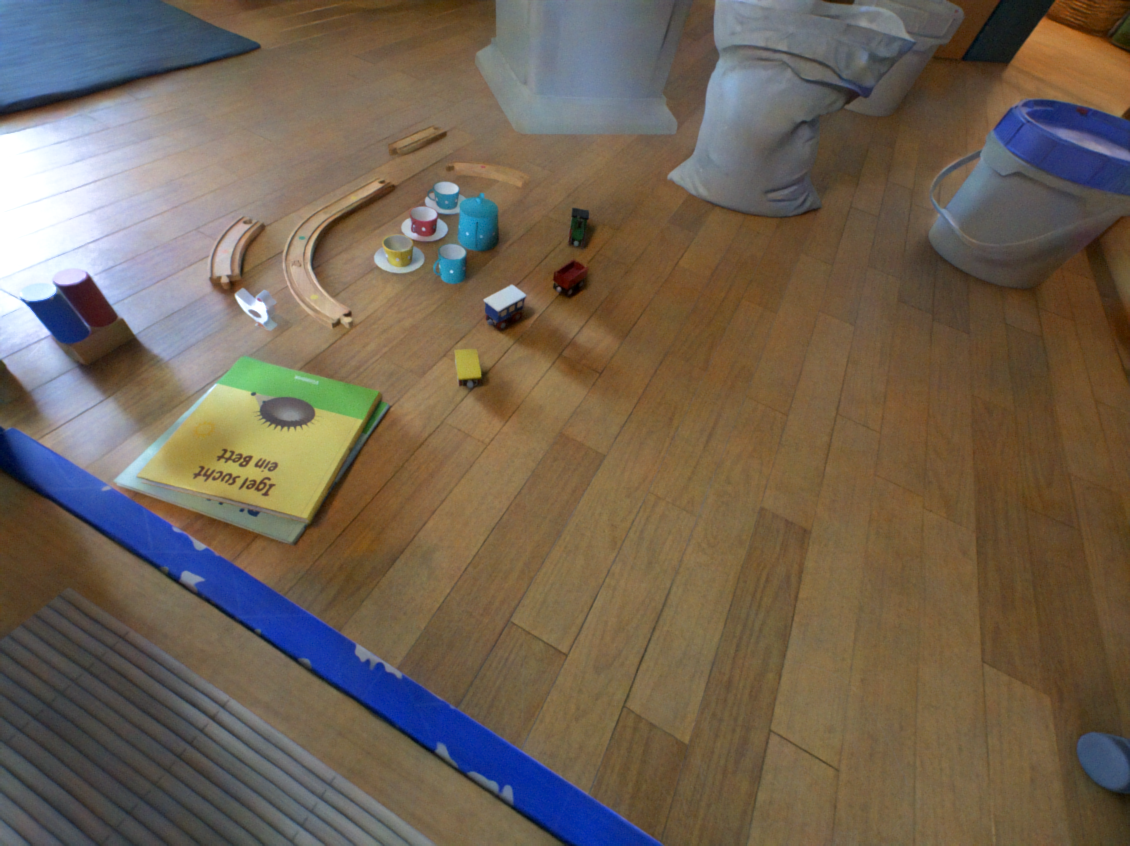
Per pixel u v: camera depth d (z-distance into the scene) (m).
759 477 0.713
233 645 0.229
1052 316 1.093
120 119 1.016
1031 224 1.041
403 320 0.796
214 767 0.200
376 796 0.204
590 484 0.664
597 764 0.477
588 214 0.974
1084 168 0.946
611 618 0.562
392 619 0.527
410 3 1.708
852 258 1.123
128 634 0.223
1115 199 0.957
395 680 0.228
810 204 1.203
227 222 0.877
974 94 2.033
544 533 0.612
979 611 0.637
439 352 0.766
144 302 0.739
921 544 0.684
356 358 0.735
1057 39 2.881
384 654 0.506
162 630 0.228
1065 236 1.038
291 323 0.757
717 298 0.956
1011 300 1.111
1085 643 0.632
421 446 0.661
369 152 1.090
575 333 0.837
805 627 0.589
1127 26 2.880
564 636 0.543
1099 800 0.527
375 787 0.206
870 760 0.515
